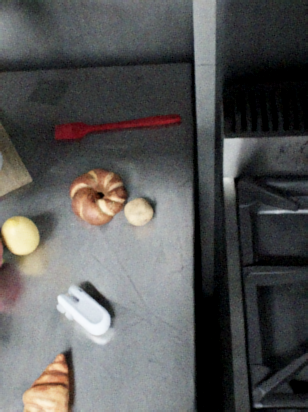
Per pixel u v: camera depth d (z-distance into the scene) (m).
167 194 0.957
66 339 0.811
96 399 0.753
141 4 1.079
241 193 0.913
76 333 0.815
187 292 0.839
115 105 1.107
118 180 0.948
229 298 0.802
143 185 0.975
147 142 1.037
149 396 0.749
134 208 0.895
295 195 0.923
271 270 0.795
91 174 0.960
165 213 0.933
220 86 1.014
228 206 0.901
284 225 0.929
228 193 0.917
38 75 1.186
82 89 1.145
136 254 0.889
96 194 0.950
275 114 0.925
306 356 0.714
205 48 0.923
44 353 0.801
